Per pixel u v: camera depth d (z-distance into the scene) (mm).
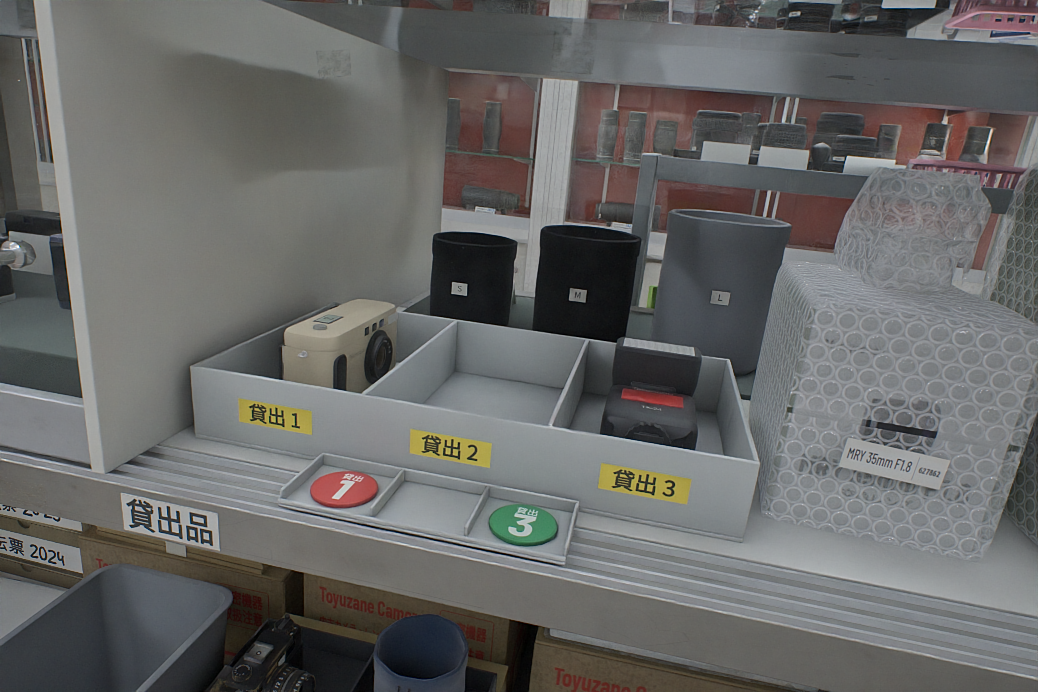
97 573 730
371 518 350
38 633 662
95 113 334
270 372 499
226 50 423
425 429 389
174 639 751
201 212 422
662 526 374
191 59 394
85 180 334
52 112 317
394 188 719
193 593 730
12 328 460
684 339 624
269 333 490
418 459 396
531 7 605
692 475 362
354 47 585
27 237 608
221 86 423
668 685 743
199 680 684
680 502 368
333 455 402
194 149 408
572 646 757
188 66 392
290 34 488
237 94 440
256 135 466
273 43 470
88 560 894
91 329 352
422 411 386
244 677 612
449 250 655
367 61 613
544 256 650
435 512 366
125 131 354
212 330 451
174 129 389
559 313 646
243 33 436
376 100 644
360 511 360
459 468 392
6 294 516
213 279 444
